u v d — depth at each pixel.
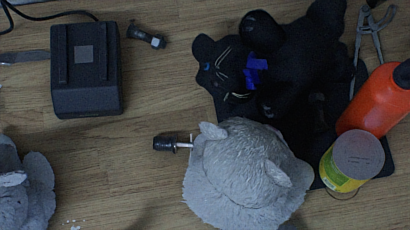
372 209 0.935
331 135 0.967
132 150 0.958
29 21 1.027
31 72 0.997
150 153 0.957
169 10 1.039
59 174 0.944
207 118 0.977
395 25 1.037
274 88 0.869
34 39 1.016
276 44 0.841
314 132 0.968
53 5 1.038
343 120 0.918
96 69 0.939
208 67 0.900
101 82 0.932
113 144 0.961
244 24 0.821
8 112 0.975
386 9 1.047
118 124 0.971
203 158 0.757
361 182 0.863
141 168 0.949
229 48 0.893
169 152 0.958
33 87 0.989
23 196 0.794
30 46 1.012
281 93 0.864
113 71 0.938
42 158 0.924
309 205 0.935
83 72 0.937
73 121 0.972
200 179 0.837
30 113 0.975
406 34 1.032
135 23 1.029
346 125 0.909
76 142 0.961
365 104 0.813
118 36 0.980
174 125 0.973
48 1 1.071
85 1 1.041
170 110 0.981
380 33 1.032
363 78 1.000
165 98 0.987
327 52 0.911
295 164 0.766
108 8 1.038
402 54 1.020
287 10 1.043
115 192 0.936
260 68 0.867
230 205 0.812
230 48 0.891
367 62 1.014
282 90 0.864
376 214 0.933
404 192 0.945
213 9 1.041
